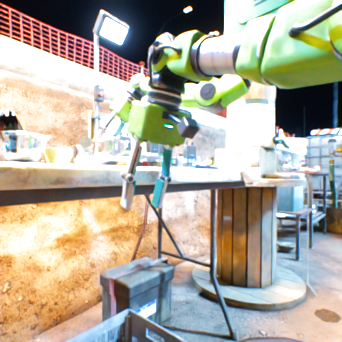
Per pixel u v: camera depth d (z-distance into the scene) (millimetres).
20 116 1473
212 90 746
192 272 1686
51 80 1955
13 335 1046
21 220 1329
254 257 1454
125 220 1873
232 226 1505
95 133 1128
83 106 1802
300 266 1919
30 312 1134
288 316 1243
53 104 1631
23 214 1346
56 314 1181
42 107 1577
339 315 1263
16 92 1468
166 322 1182
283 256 2151
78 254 1496
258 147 1430
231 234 1503
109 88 2326
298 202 2223
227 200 1532
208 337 1076
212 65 327
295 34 221
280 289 1444
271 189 1485
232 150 1539
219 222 1608
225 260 1540
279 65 236
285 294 1385
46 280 1263
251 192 1456
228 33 424
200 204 2621
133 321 964
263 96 1482
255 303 1288
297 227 2059
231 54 295
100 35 1089
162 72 403
